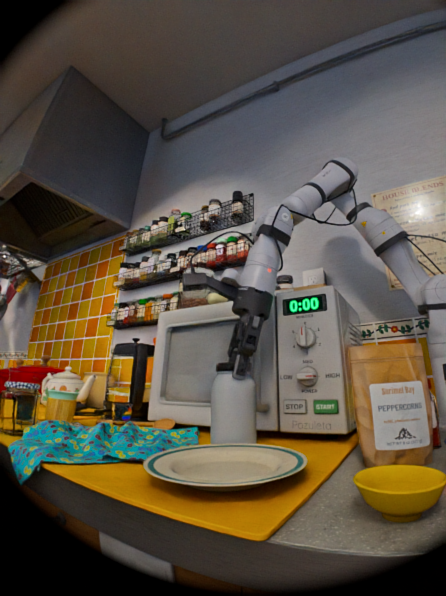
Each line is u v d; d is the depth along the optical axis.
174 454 0.365
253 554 0.189
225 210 1.315
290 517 0.229
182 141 1.676
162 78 1.533
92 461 0.355
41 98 1.445
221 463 0.371
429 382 0.457
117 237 1.634
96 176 1.464
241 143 1.423
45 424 0.467
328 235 1.035
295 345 0.599
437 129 0.974
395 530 0.188
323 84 1.308
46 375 1.102
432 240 0.862
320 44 1.379
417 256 0.868
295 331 0.610
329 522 0.215
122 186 1.614
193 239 1.348
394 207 0.953
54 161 1.257
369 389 0.386
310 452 0.441
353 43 1.318
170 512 0.226
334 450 0.446
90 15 1.157
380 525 0.200
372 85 1.174
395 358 0.395
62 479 0.303
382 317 0.860
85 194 1.388
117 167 1.602
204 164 1.501
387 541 0.173
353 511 0.233
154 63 1.445
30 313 1.884
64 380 0.976
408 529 0.186
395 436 0.351
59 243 1.979
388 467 0.260
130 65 1.442
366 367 0.399
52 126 1.265
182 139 1.684
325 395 0.536
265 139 1.354
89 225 1.768
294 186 1.180
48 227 1.830
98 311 1.487
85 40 1.276
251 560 0.188
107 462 0.358
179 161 1.617
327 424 0.516
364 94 1.177
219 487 0.272
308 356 0.578
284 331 0.621
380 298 0.881
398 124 1.054
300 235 1.088
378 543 0.172
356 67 1.252
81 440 0.422
